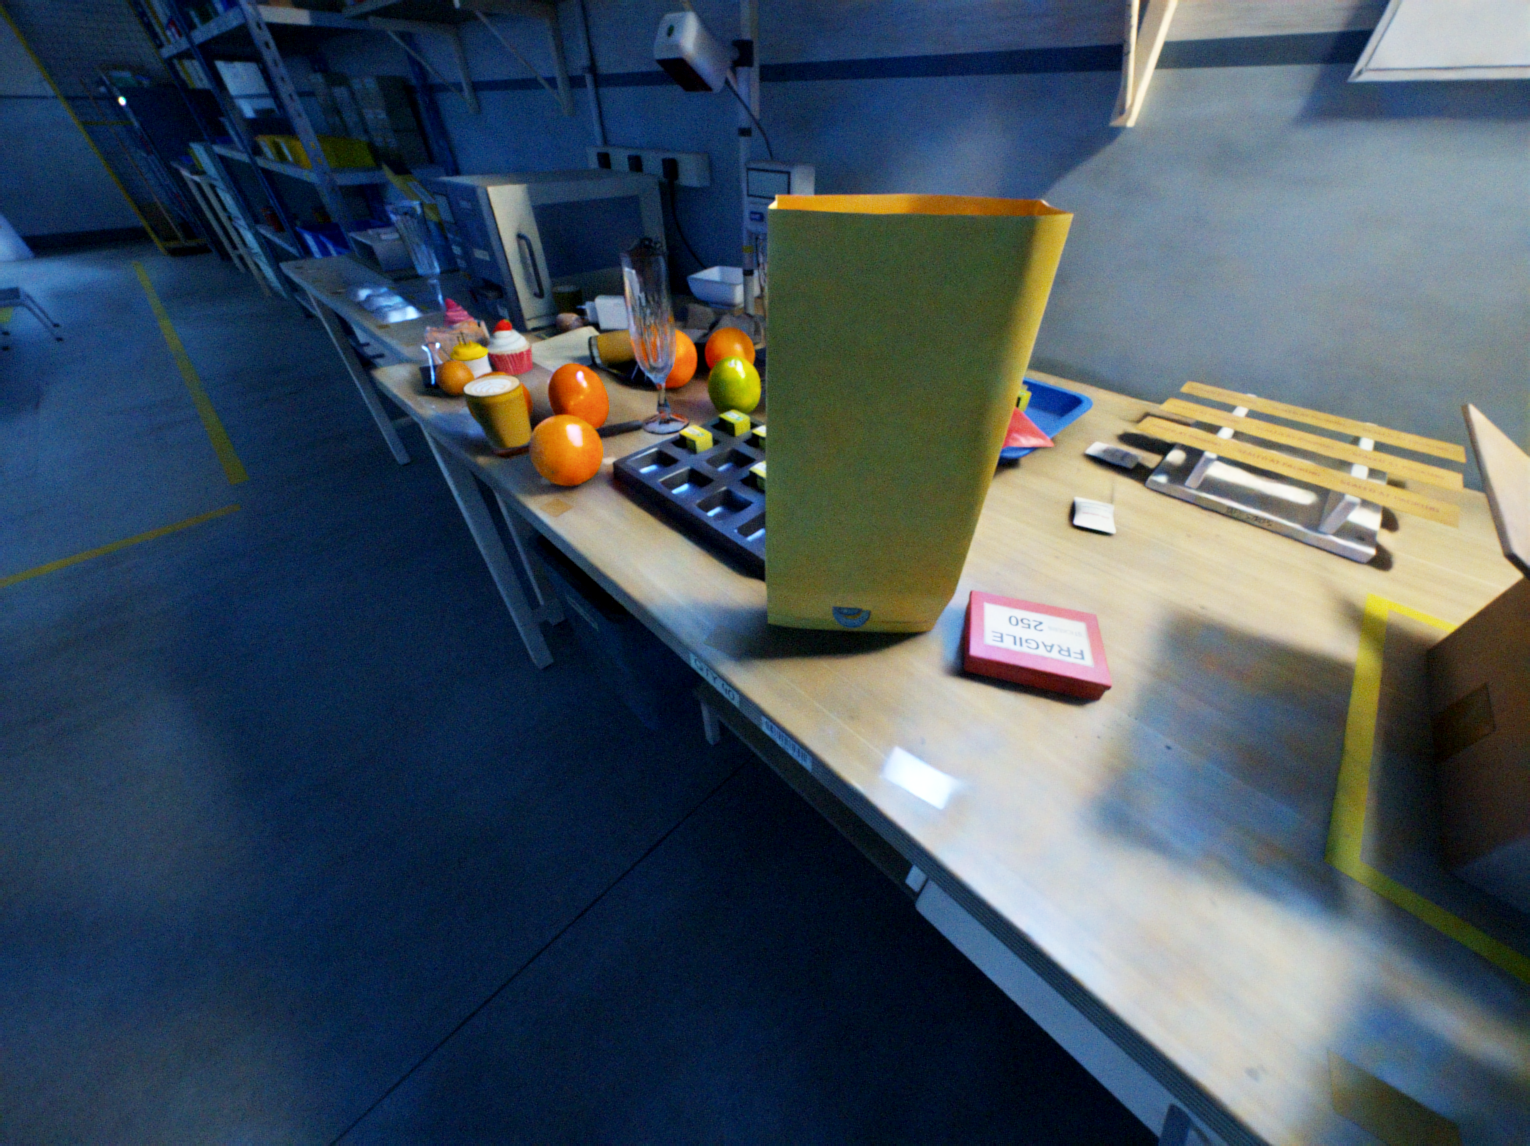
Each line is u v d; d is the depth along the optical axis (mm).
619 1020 856
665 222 1380
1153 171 692
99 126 5323
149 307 3863
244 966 907
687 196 1284
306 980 893
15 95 4940
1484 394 590
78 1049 826
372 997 876
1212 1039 248
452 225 1133
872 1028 851
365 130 2200
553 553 1179
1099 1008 261
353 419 2498
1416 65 520
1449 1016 255
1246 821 324
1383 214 580
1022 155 781
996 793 337
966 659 406
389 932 945
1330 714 383
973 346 258
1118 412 768
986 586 484
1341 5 538
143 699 1313
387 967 907
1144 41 627
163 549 1757
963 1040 840
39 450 2255
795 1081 804
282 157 2179
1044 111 740
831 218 229
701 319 978
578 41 1294
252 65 3321
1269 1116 229
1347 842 315
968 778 344
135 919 958
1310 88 575
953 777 345
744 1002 874
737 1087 798
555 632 1490
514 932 947
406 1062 817
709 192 1230
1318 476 529
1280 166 615
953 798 334
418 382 835
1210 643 433
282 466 2168
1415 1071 240
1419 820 326
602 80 1299
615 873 1021
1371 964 270
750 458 617
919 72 823
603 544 527
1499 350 569
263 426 2438
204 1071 808
